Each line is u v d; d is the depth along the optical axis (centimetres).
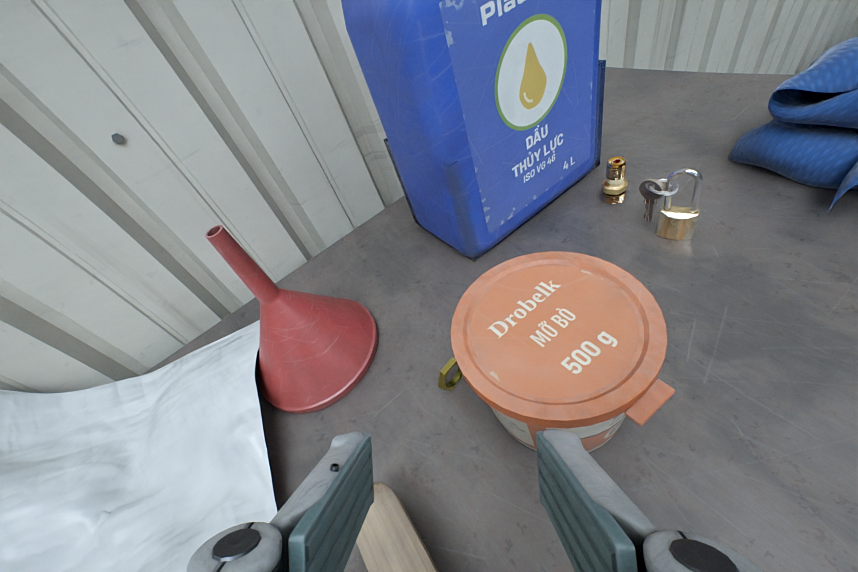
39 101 29.1
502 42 25.9
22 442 33.6
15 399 35.8
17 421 34.6
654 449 21.6
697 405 22.4
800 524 18.1
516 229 37.8
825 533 17.7
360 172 46.1
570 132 34.4
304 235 48.0
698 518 19.1
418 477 24.6
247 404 29.2
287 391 30.3
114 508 29.5
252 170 40.7
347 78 41.1
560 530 10.4
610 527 7.5
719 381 22.9
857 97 26.8
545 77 29.6
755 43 84.9
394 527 19.9
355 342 31.6
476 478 23.5
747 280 26.7
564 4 27.3
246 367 32.0
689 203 33.0
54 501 29.0
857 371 21.4
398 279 38.3
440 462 24.8
